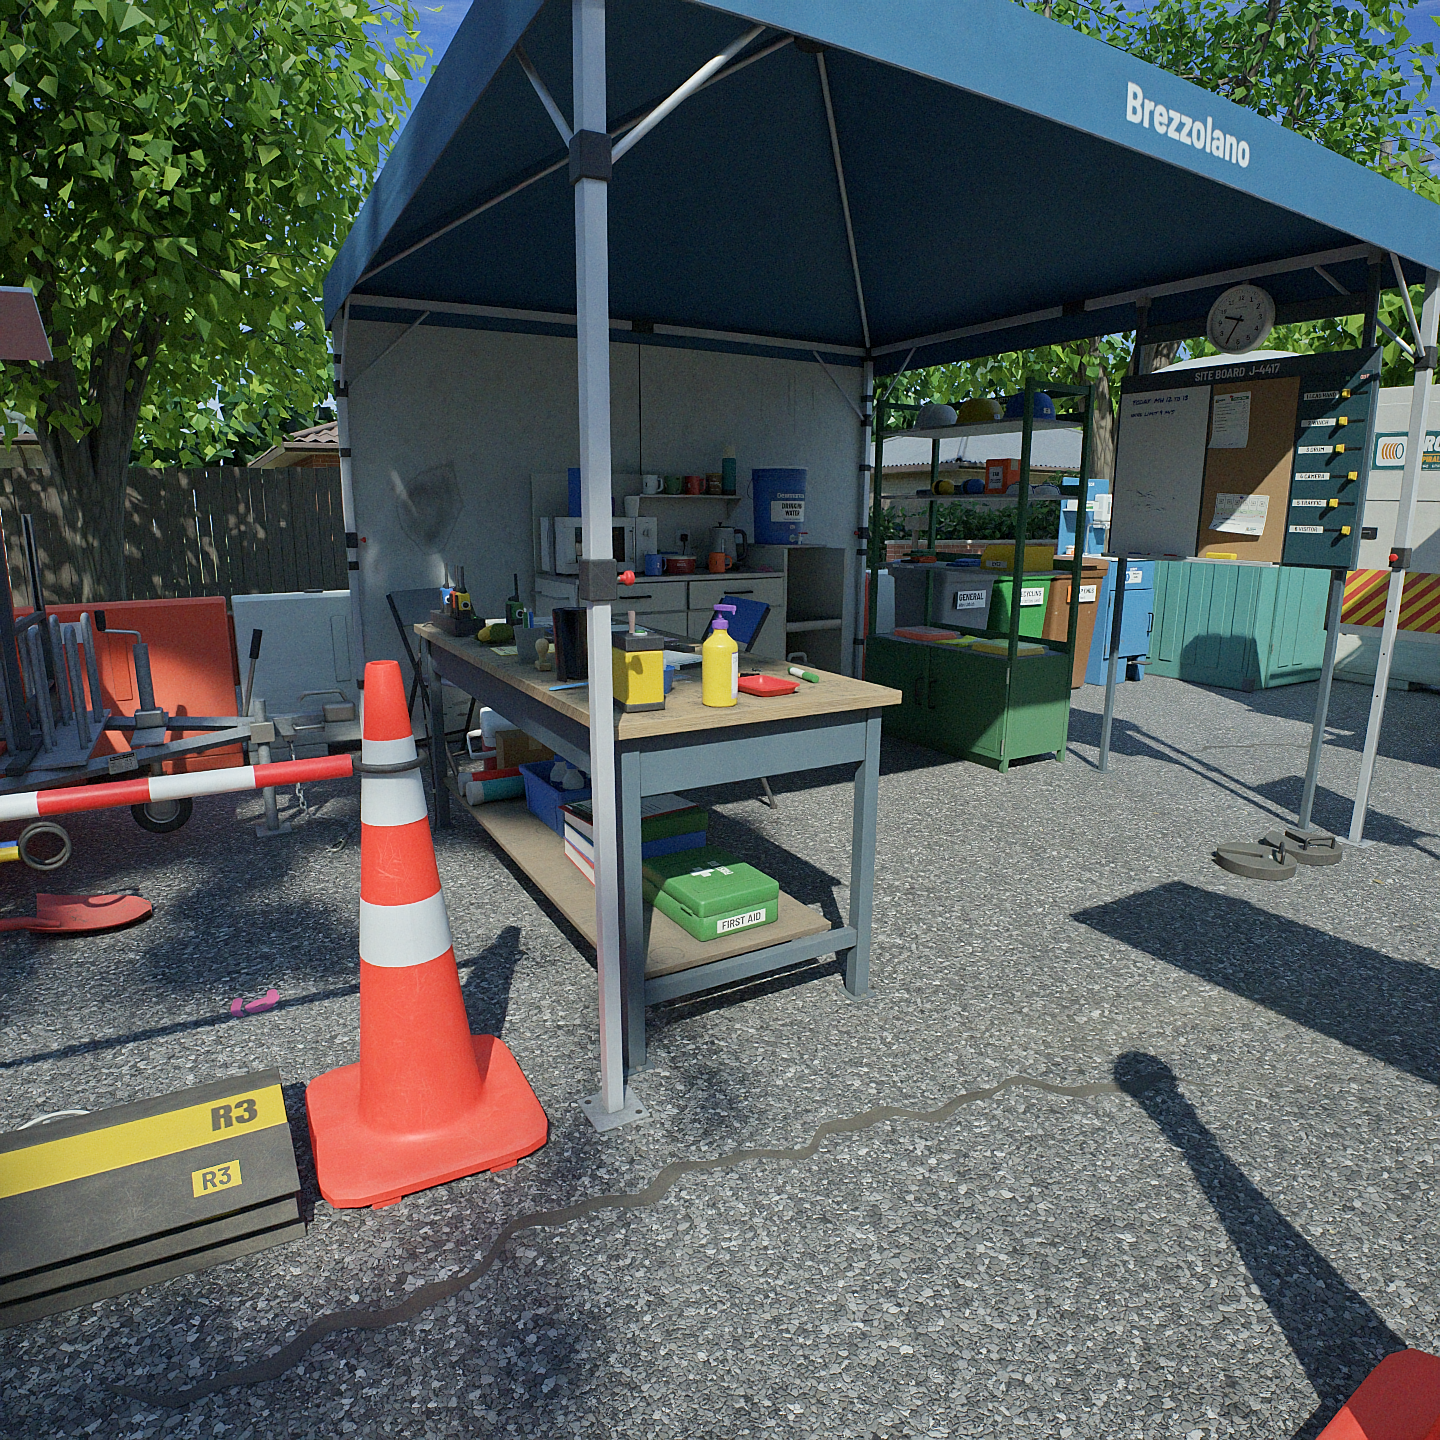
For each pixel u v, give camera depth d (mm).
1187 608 6230
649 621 4162
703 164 3582
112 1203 1301
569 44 2118
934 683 4339
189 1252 1342
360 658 4110
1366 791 3090
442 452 4153
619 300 4338
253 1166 1399
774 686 2005
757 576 4404
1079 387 3817
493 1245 1398
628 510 4221
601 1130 1673
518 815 2866
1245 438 3286
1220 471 3391
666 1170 1574
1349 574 4635
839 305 4781
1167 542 3627
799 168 3727
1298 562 3171
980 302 4339
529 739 3229
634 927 1802
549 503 4371
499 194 3474
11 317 2954
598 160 1344
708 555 4617
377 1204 1466
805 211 3998
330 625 4267
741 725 1840
